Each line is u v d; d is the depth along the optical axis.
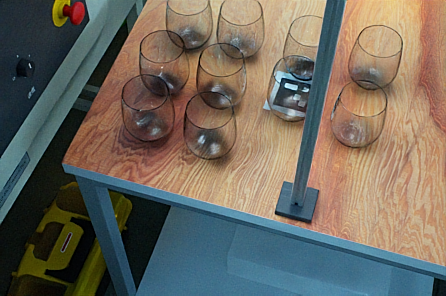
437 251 0.995
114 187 1.126
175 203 1.105
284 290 1.638
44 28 1.081
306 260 1.572
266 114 1.145
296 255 1.579
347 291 1.535
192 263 1.681
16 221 2.011
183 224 1.745
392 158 1.092
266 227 1.075
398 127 1.128
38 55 1.087
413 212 1.033
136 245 1.963
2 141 1.052
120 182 1.082
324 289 1.565
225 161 1.090
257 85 1.183
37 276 1.681
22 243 1.968
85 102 2.034
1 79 0.997
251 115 1.144
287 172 1.077
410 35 1.252
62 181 2.093
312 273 1.553
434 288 1.882
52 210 1.791
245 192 1.055
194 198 1.049
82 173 1.097
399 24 1.269
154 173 1.077
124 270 1.476
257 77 1.194
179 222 1.749
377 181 1.066
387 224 1.021
